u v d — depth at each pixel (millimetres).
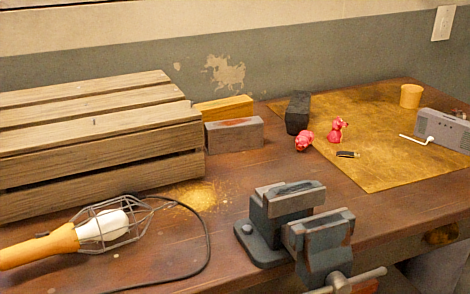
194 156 978
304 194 751
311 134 1142
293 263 801
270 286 874
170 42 1206
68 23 1091
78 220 895
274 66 1362
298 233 664
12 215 866
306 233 665
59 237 766
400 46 1512
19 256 739
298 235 664
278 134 1207
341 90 1469
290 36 1336
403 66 1557
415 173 1037
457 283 1933
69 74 1144
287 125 1187
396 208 930
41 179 857
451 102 1387
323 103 1371
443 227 992
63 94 1029
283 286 889
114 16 1124
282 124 1258
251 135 1119
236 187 994
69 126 892
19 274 771
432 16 1506
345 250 692
